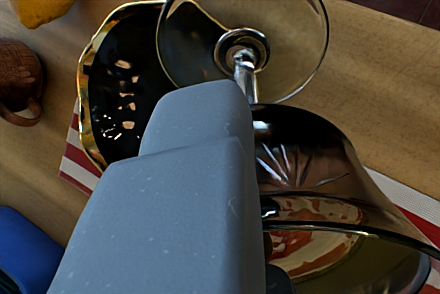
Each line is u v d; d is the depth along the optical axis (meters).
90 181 0.513
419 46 0.341
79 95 0.425
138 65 0.434
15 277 0.461
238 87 0.070
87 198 0.524
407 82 0.347
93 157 0.426
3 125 0.574
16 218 0.564
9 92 0.474
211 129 0.057
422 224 0.353
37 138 0.549
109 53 0.424
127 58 0.431
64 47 0.509
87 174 0.514
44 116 0.538
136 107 0.447
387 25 0.349
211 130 0.057
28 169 0.564
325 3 0.368
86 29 0.490
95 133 0.435
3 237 0.518
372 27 0.354
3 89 0.467
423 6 1.129
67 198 0.539
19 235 0.534
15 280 0.462
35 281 0.477
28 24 0.443
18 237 0.529
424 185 0.352
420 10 1.133
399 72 0.349
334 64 0.371
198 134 0.056
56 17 0.458
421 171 0.351
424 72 0.341
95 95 0.434
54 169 0.543
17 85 0.478
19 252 0.505
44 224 0.564
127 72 0.436
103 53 0.421
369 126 0.365
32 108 0.502
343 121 0.374
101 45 0.416
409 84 0.347
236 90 0.068
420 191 0.354
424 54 0.340
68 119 0.521
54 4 0.437
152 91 0.442
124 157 0.439
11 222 0.551
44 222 0.563
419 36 0.340
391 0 1.160
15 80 0.474
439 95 0.339
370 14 0.353
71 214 0.539
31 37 0.530
